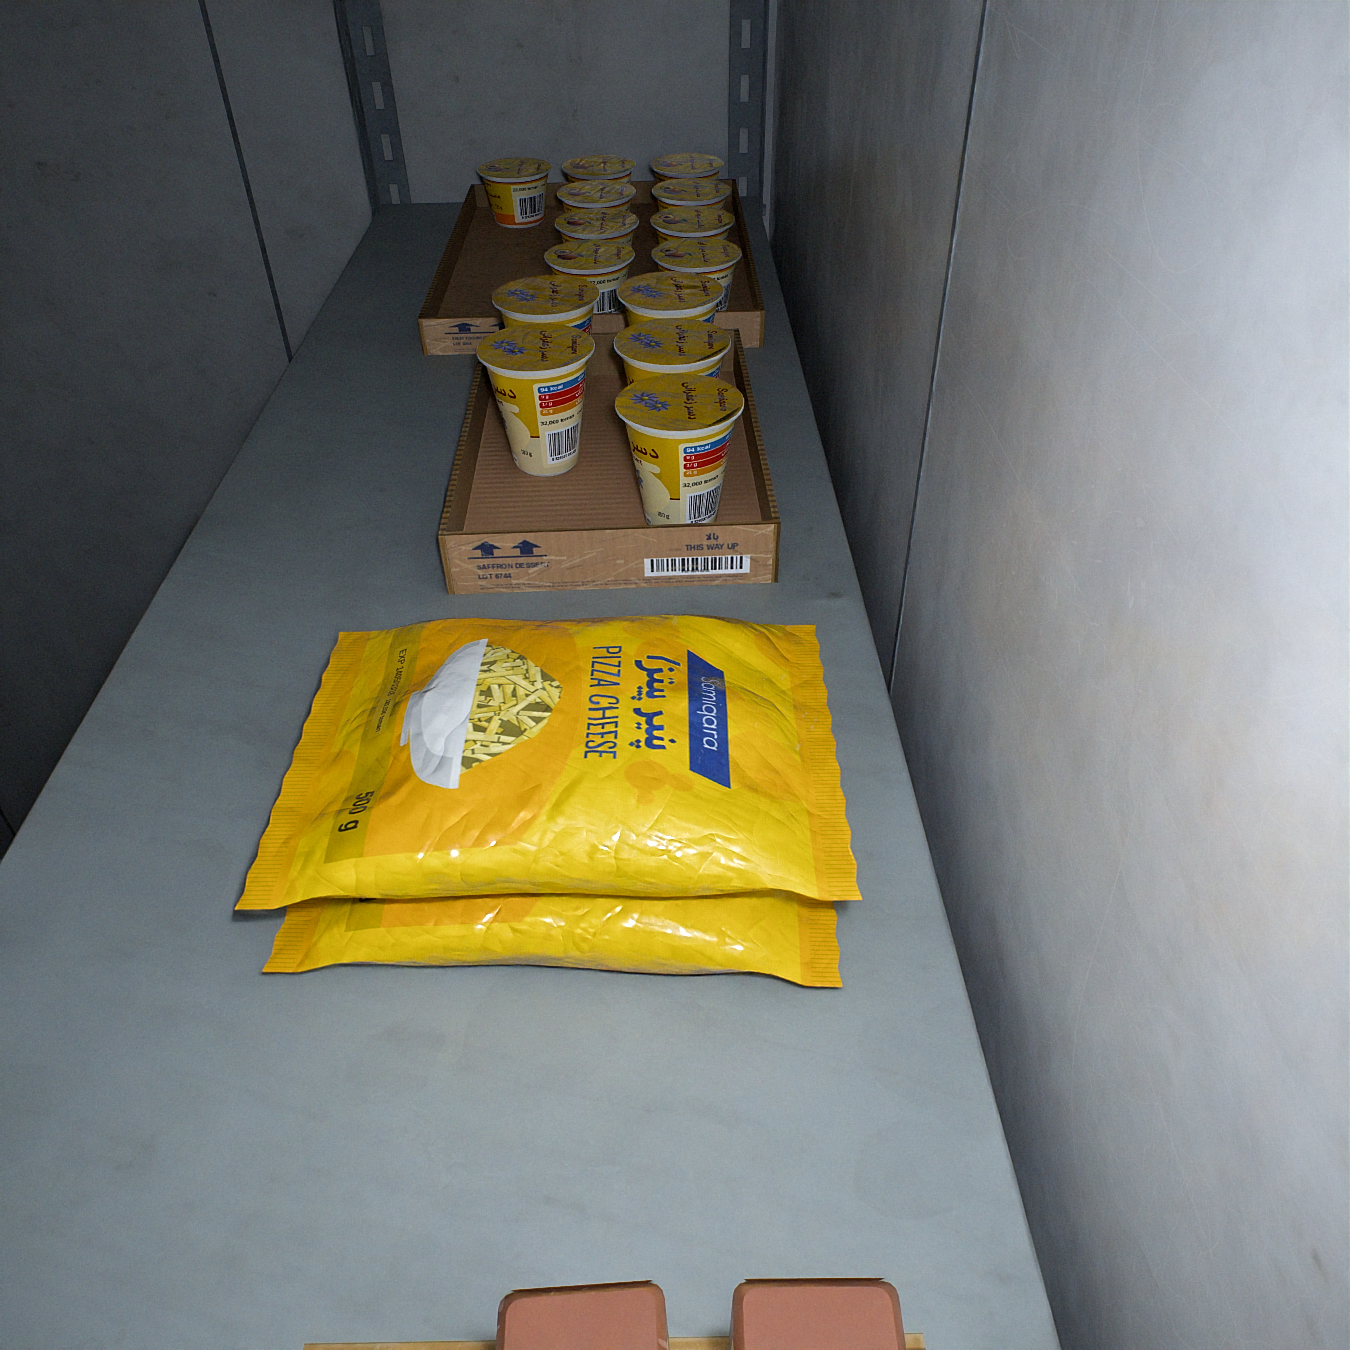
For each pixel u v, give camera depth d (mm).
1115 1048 337
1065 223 360
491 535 620
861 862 484
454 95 1191
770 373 869
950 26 490
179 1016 429
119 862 489
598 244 927
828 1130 390
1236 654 259
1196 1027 284
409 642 482
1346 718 218
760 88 1157
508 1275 354
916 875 478
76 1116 397
